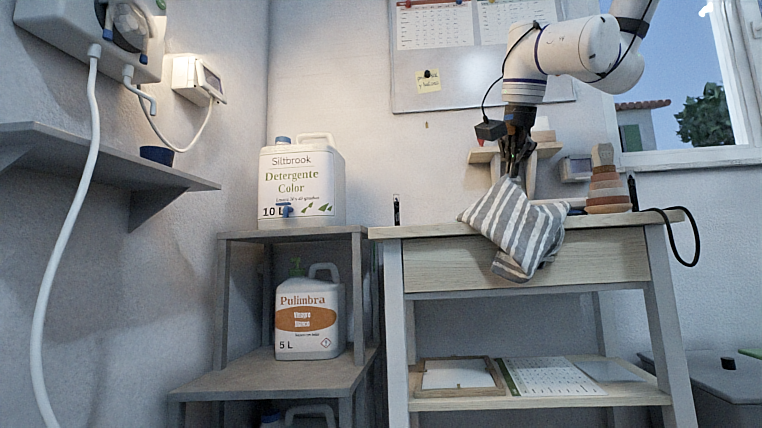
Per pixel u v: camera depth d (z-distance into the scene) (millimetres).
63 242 380
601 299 1025
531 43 694
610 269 768
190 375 822
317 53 1317
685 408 714
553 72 695
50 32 529
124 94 690
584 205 913
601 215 759
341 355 953
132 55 619
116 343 642
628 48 661
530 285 774
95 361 602
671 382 723
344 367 841
